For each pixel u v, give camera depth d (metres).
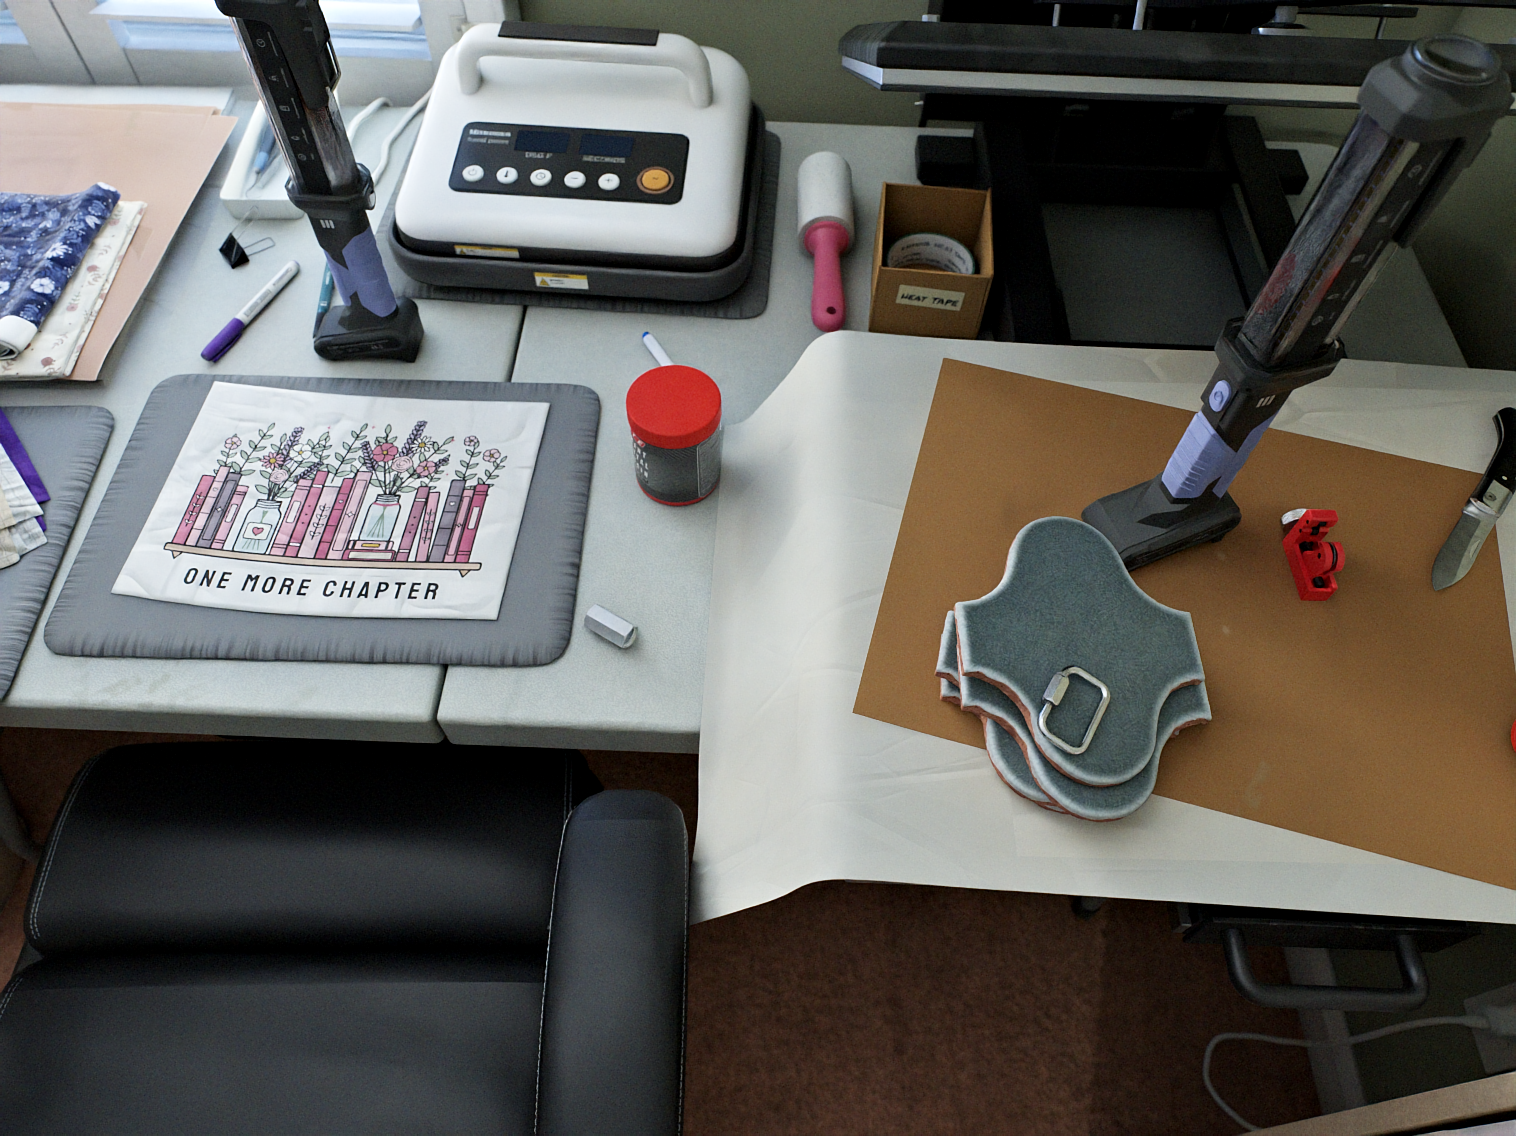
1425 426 0.788
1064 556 0.649
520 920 0.888
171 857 0.896
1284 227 0.990
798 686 0.686
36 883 0.901
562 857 0.689
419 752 0.965
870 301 1.017
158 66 1.195
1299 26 0.725
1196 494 0.663
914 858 0.596
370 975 0.857
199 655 0.793
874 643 0.673
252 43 0.720
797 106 1.261
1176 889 0.591
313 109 0.761
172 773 0.949
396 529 0.857
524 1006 0.851
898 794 0.617
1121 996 1.373
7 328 0.906
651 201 0.963
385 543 0.849
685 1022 0.638
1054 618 0.627
